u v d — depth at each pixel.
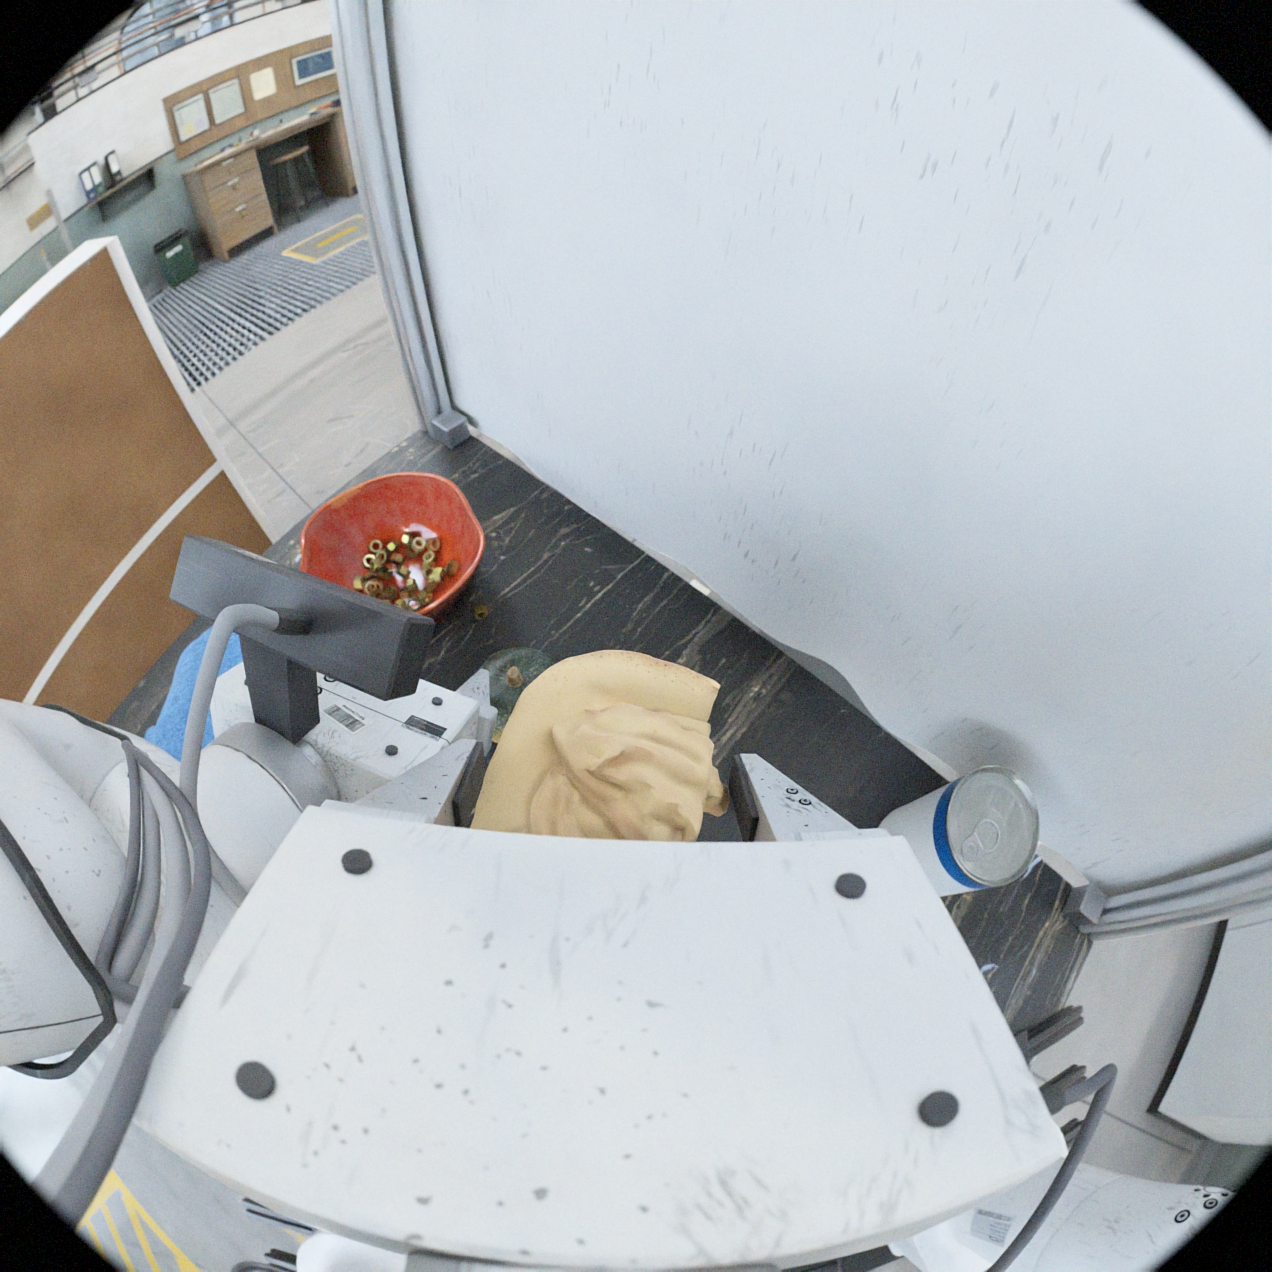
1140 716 0.231
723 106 0.168
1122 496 0.173
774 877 0.096
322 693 0.254
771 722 0.424
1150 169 0.074
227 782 0.169
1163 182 0.073
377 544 0.471
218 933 0.133
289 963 0.065
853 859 0.101
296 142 2.594
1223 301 0.083
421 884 0.088
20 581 0.397
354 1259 0.137
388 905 0.082
